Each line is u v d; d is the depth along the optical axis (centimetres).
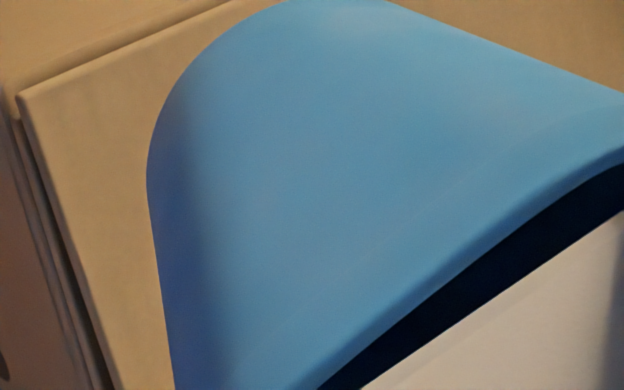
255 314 13.8
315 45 18.3
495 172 12.7
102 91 25.3
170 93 20.9
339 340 12.2
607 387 8.4
